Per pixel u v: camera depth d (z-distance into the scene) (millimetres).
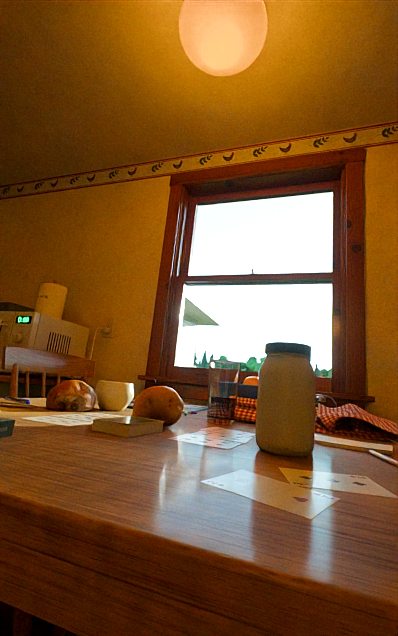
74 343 1573
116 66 1344
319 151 1552
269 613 132
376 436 699
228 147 1729
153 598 217
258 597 134
